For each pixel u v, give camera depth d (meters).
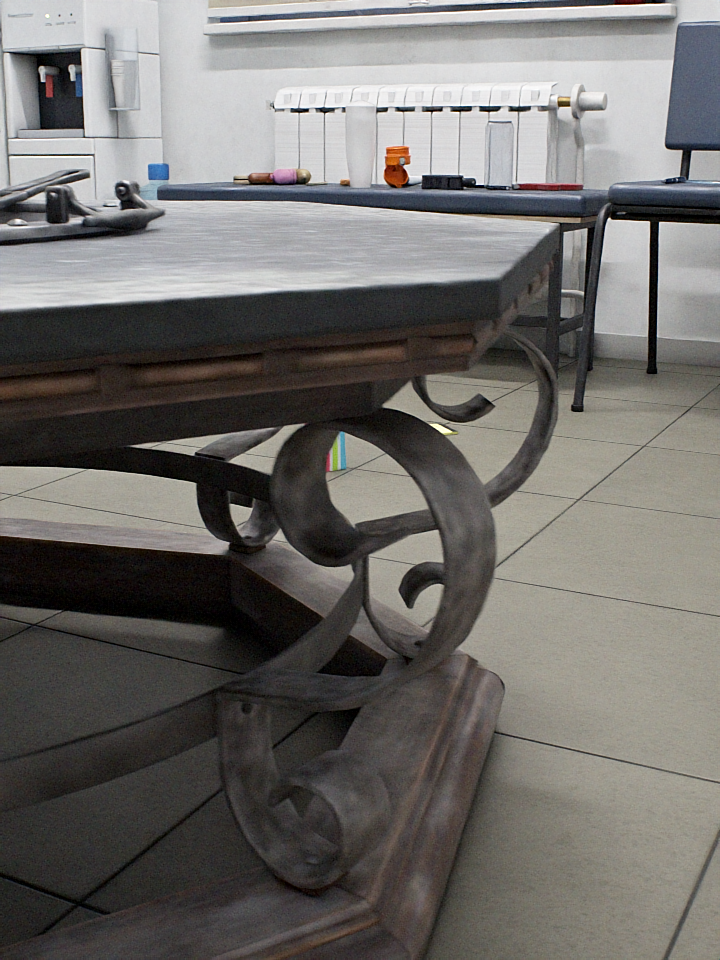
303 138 3.334
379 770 0.927
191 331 0.525
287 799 0.818
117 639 1.364
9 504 1.873
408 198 2.788
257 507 1.461
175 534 1.488
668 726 1.163
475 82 3.192
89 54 3.267
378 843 0.774
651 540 1.716
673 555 1.653
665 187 2.382
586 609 1.459
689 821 0.997
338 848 0.799
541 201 2.646
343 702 0.706
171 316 0.519
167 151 3.682
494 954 0.831
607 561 1.628
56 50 3.349
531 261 0.783
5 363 0.485
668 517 1.823
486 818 1.003
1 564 1.489
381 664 1.142
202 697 0.766
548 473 2.065
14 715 1.179
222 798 1.032
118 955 0.710
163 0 3.564
